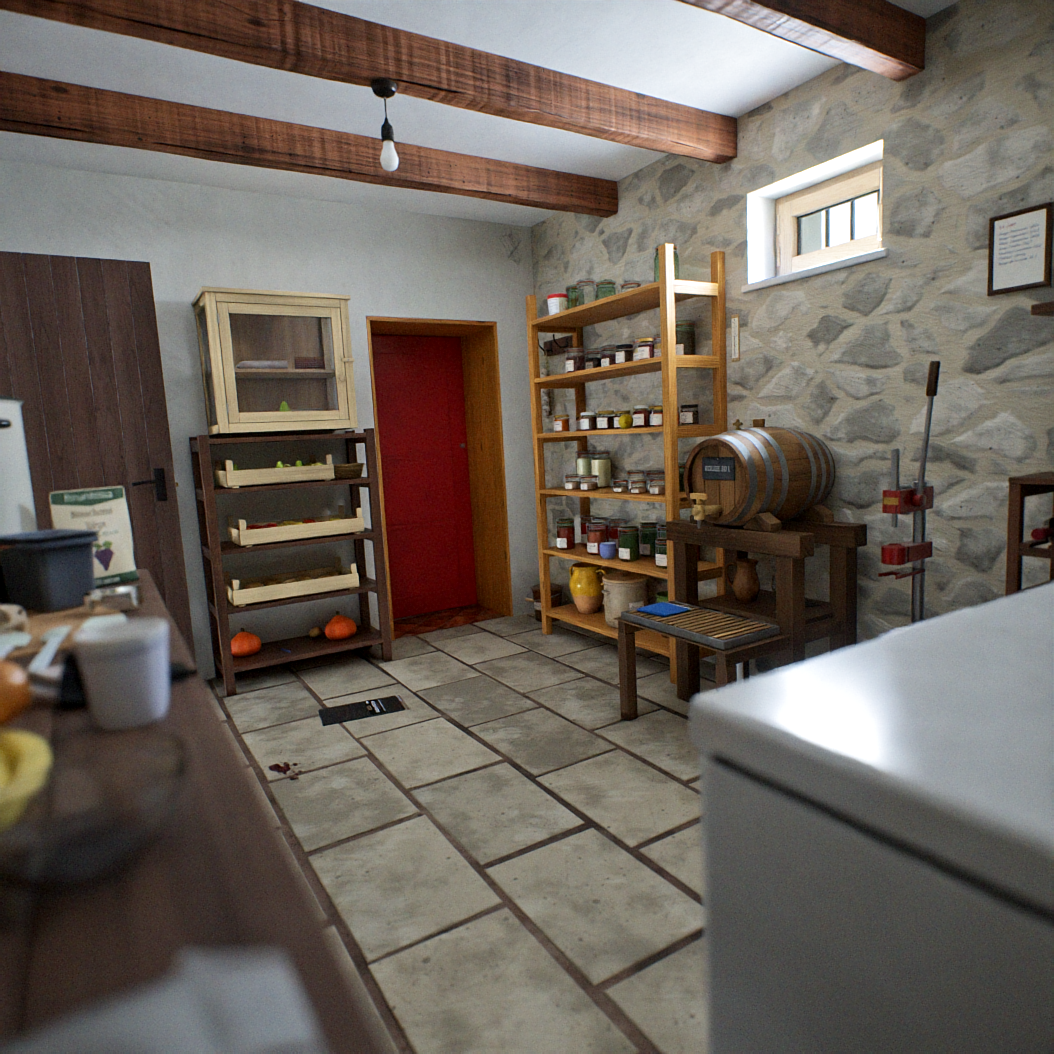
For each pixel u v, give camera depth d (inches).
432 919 67.26
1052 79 80.26
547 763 97.95
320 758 103.31
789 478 101.06
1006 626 37.97
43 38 85.44
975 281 89.39
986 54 85.58
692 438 134.30
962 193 89.55
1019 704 27.80
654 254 137.50
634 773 94.00
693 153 115.75
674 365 118.81
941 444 95.18
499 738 107.01
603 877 72.34
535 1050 52.39
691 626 100.10
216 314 124.39
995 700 28.31
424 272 159.58
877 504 103.94
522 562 179.43
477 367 179.13
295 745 108.34
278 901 17.43
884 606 104.78
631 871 73.08
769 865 27.48
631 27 89.57
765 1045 28.74
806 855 25.89
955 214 90.52
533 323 151.55
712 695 30.38
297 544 135.80
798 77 104.82
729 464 101.48
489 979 59.48
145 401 126.46
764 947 28.18
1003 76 84.32
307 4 81.34
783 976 27.50
